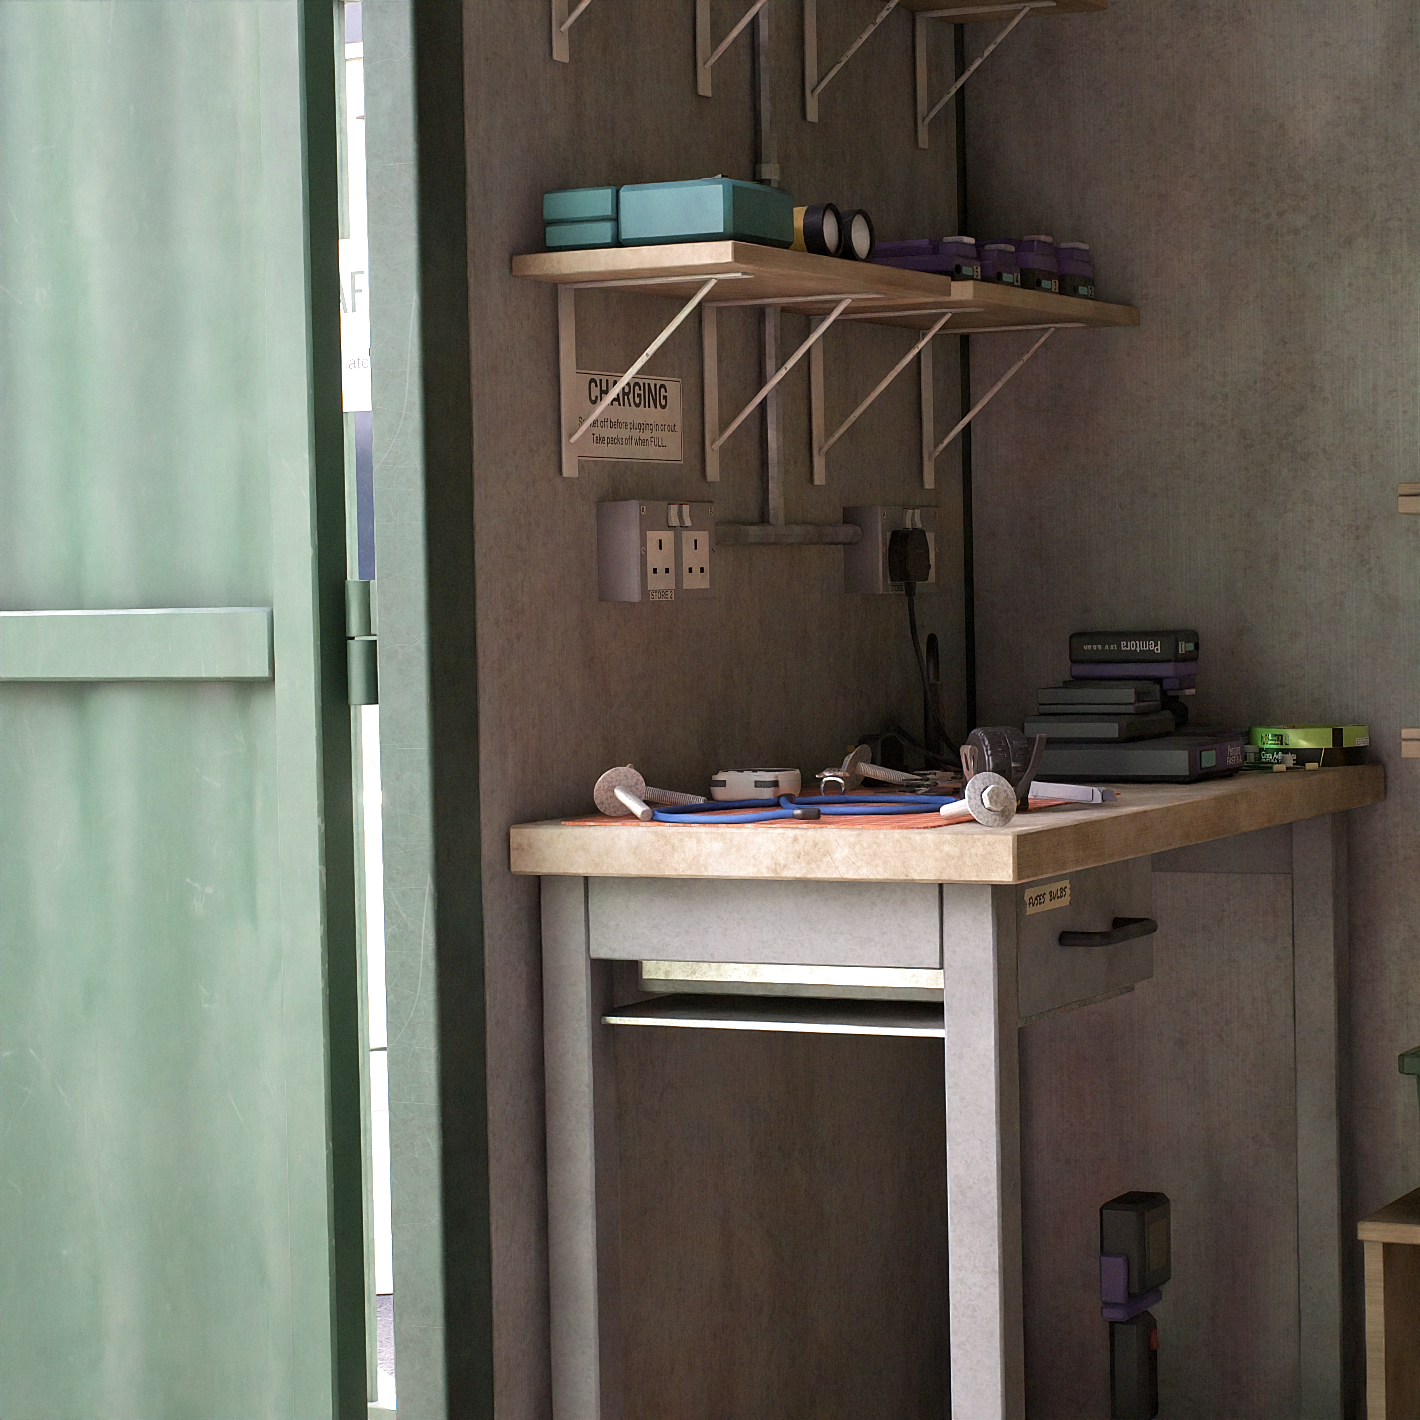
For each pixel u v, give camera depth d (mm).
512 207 2963
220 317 3002
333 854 2926
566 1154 2969
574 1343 2972
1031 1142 3821
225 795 3021
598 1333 2965
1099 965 2993
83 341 3079
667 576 3118
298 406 2911
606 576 3088
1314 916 3586
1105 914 3006
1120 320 3642
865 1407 3576
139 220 3037
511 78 2963
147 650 3023
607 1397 2979
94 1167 3131
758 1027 2908
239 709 3007
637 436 3155
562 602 3036
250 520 2976
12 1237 3182
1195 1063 3737
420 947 2858
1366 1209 3662
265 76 2918
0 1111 3178
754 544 3331
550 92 3021
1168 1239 3578
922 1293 3702
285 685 2932
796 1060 3438
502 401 2948
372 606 2913
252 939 3009
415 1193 2869
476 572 2911
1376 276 3619
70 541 3118
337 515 2929
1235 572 3697
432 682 2849
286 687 2931
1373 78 3613
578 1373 2972
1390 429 3619
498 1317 2936
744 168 3346
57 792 3140
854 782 3295
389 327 2848
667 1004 3039
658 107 3194
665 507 3116
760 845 2845
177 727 3050
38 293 3129
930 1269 3721
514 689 2963
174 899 3056
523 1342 2973
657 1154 3184
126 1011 3080
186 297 3025
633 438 3149
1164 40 3708
